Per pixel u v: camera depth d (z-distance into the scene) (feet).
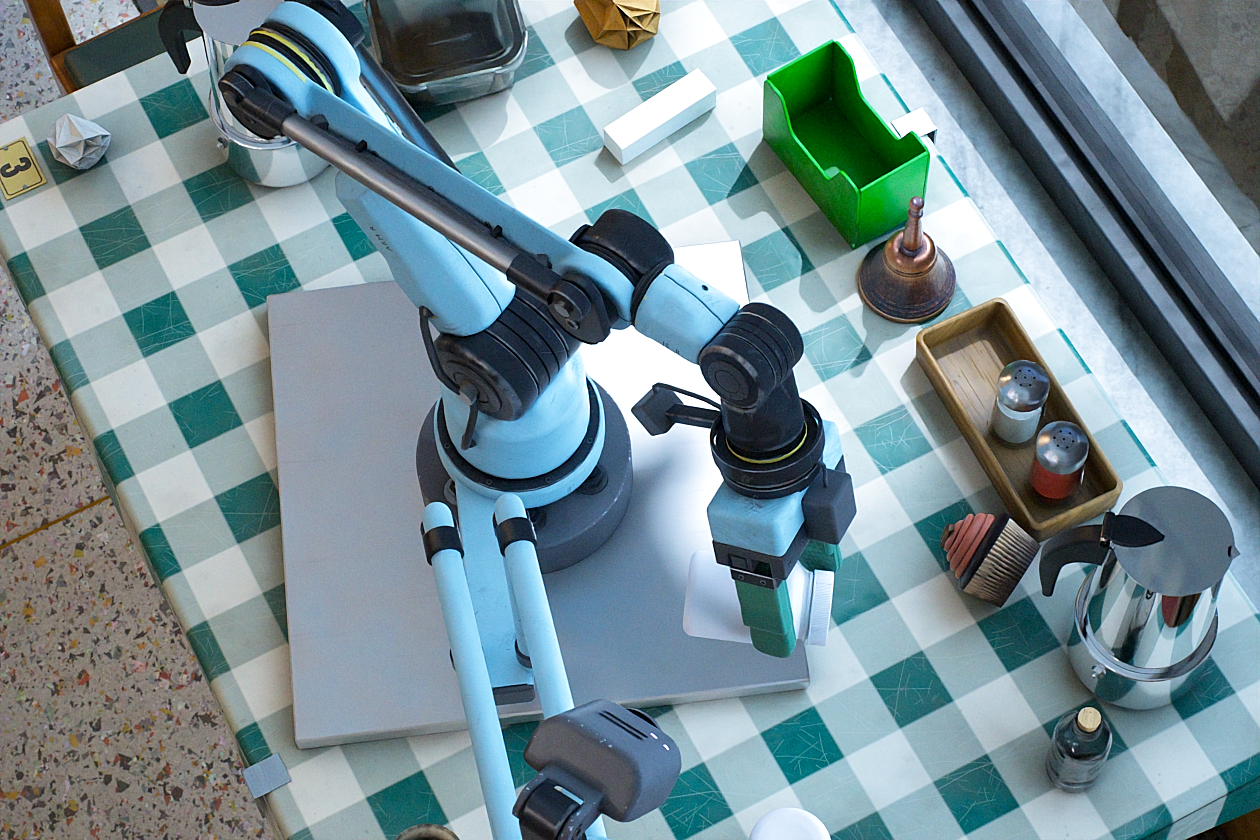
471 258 5.761
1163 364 7.640
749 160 7.056
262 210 7.041
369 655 6.386
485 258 5.175
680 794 6.262
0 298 9.829
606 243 5.245
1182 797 6.214
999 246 6.910
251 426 6.749
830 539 5.420
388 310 6.819
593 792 4.442
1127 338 7.682
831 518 5.374
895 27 8.206
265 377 6.812
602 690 6.323
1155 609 5.860
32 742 9.029
